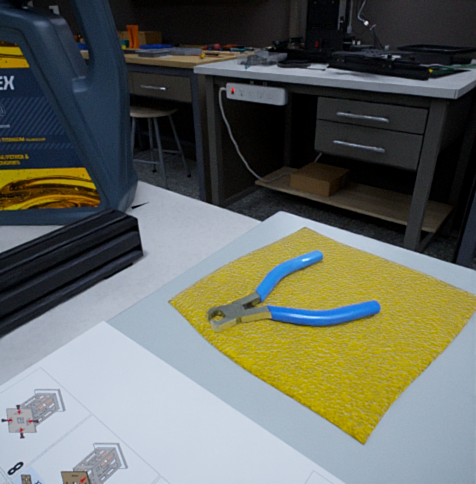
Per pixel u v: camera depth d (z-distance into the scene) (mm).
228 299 295
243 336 261
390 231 1977
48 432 206
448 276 316
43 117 394
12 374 266
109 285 349
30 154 411
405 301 288
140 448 197
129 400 222
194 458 193
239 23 2269
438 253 1797
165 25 2606
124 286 347
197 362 245
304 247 355
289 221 401
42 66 369
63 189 430
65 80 381
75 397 224
